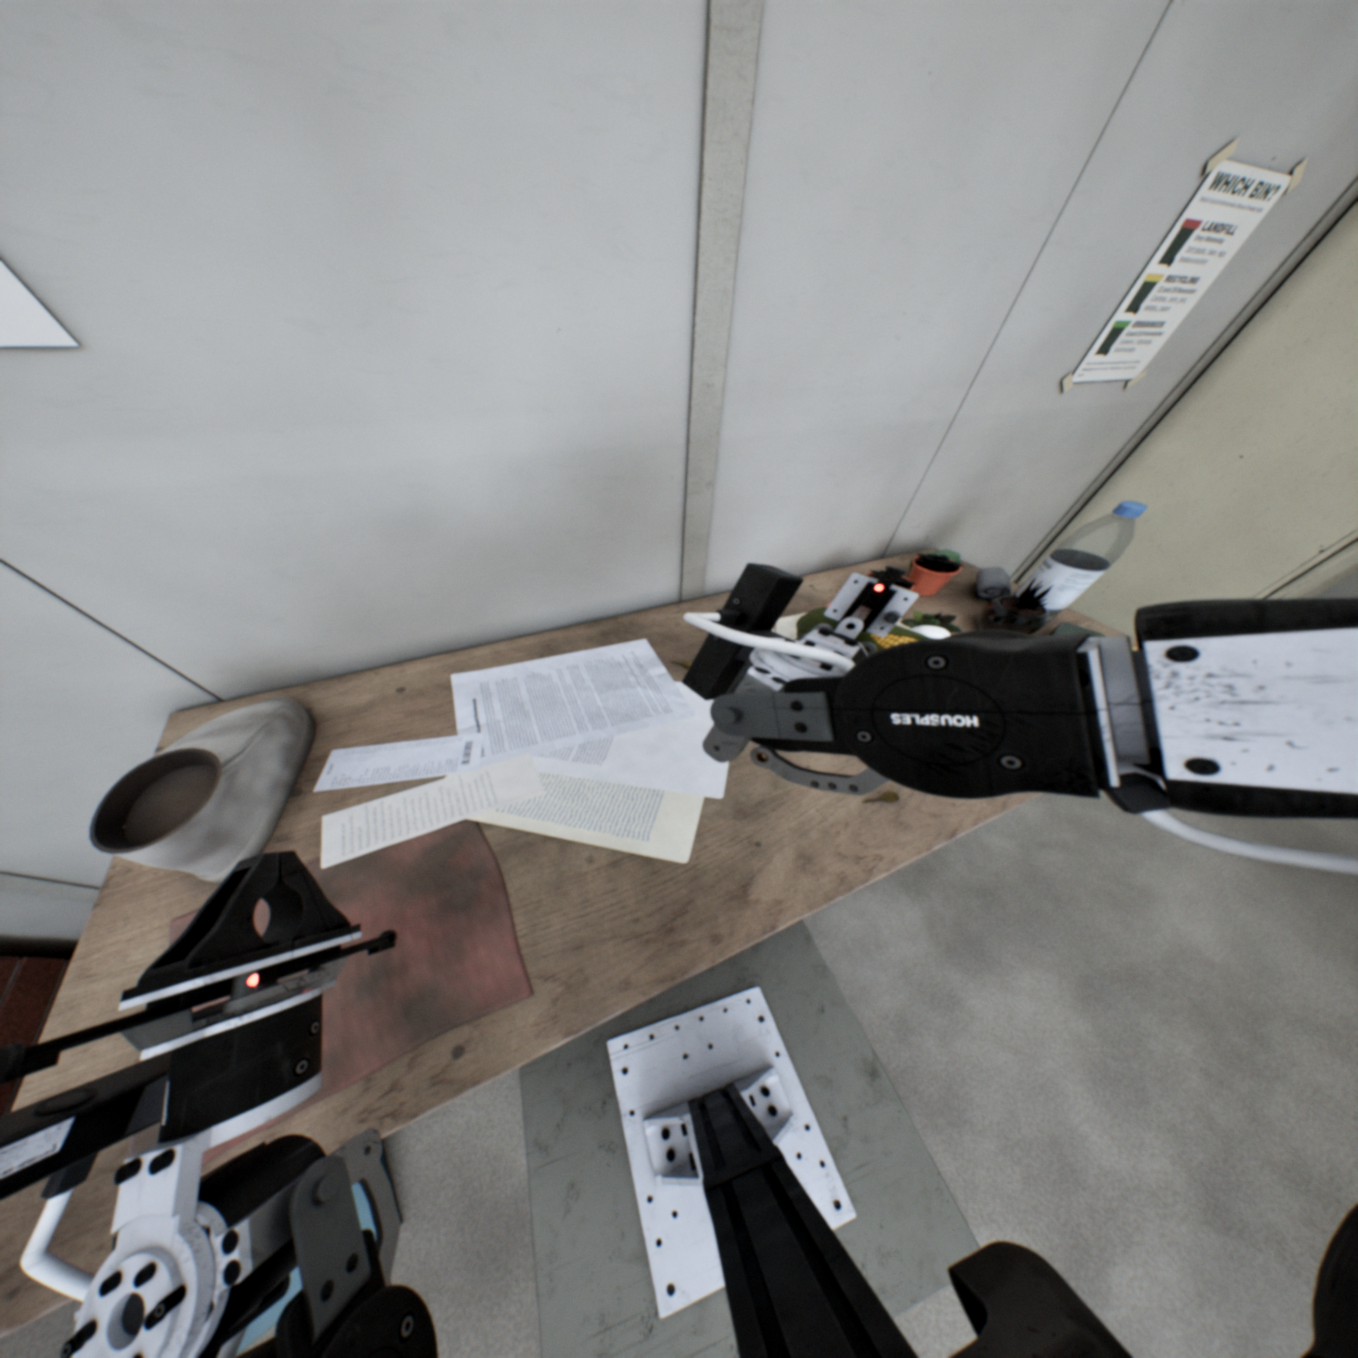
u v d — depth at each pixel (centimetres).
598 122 35.0
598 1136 53.5
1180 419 98.4
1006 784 13.1
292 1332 16.4
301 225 33.2
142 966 37.3
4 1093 72.4
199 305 34.2
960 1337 66.7
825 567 94.9
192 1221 17.7
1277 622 9.9
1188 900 116.9
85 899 82.3
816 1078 58.0
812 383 60.0
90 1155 19.9
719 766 54.5
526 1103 55.5
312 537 50.1
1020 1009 97.9
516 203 36.6
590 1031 61.1
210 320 35.0
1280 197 66.9
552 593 70.4
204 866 40.0
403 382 42.7
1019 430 85.1
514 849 45.9
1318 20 50.0
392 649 66.5
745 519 74.6
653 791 51.6
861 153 43.0
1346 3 49.8
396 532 53.4
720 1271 45.9
